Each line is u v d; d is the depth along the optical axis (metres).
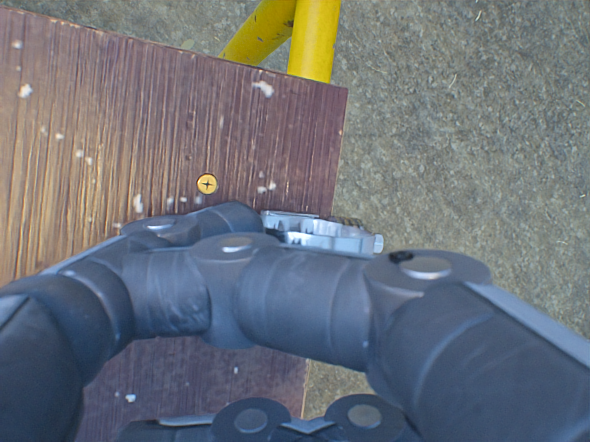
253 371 0.185
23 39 0.150
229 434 0.093
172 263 0.082
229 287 0.080
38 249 0.156
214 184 0.174
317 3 0.392
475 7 1.875
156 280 0.080
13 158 0.152
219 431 0.094
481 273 0.066
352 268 0.071
